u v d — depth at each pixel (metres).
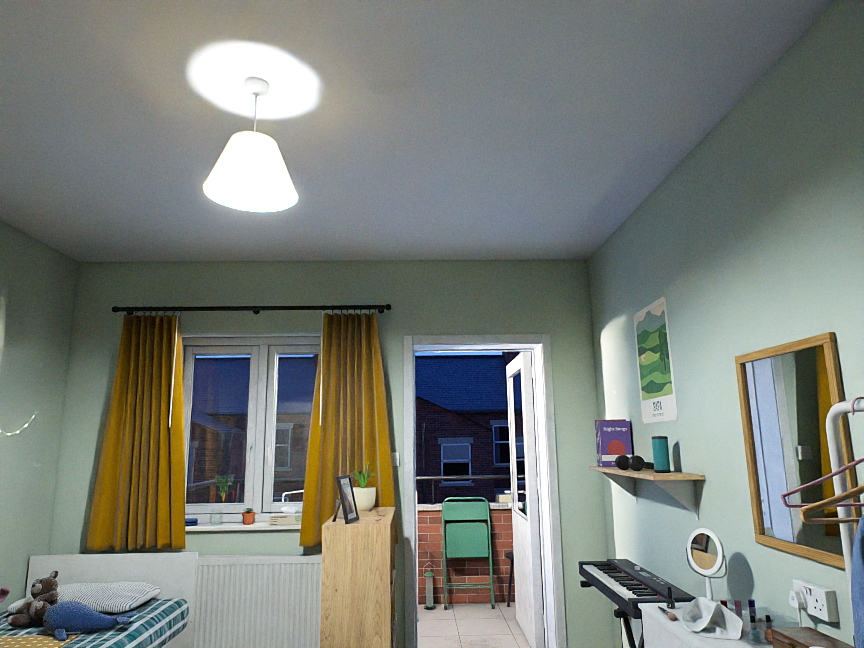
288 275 3.935
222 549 3.595
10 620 2.707
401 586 3.583
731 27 1.754
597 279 3.804
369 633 2.588
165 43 1.788
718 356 2.299
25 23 1.694
